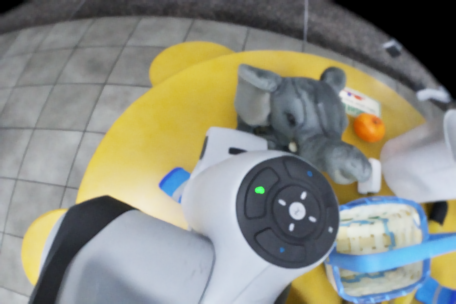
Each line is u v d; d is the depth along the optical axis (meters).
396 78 1.005
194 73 0.451
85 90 1.196
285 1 0.999
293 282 0.481
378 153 0.435
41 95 1.218
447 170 0.257
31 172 1.269
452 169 0.245
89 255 0.167
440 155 0.257
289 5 1.003
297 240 0.152
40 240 0.833
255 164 0.150
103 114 1.205
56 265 0.151
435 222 0.395
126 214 0.199
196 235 0.220
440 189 0.304
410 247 0.240
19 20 1.154
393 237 0.426
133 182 0.487
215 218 0.173
